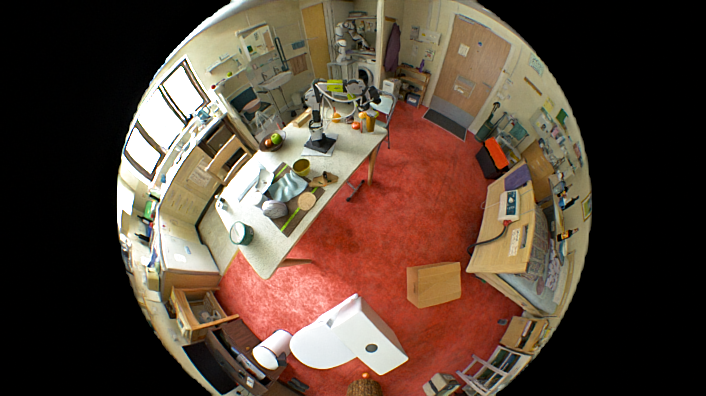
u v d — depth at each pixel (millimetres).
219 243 1338
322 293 1155
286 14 657
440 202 1443
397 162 1657
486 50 548
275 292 1148
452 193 1478
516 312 729
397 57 1364
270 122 1652
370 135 854
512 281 560
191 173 1005
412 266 1216
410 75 1814
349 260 1269
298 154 820
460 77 1270
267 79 1537
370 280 1191
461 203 1425
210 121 1061
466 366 586
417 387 584
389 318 1036
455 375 554
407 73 1809
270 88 1509
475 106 1500
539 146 798
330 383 701
